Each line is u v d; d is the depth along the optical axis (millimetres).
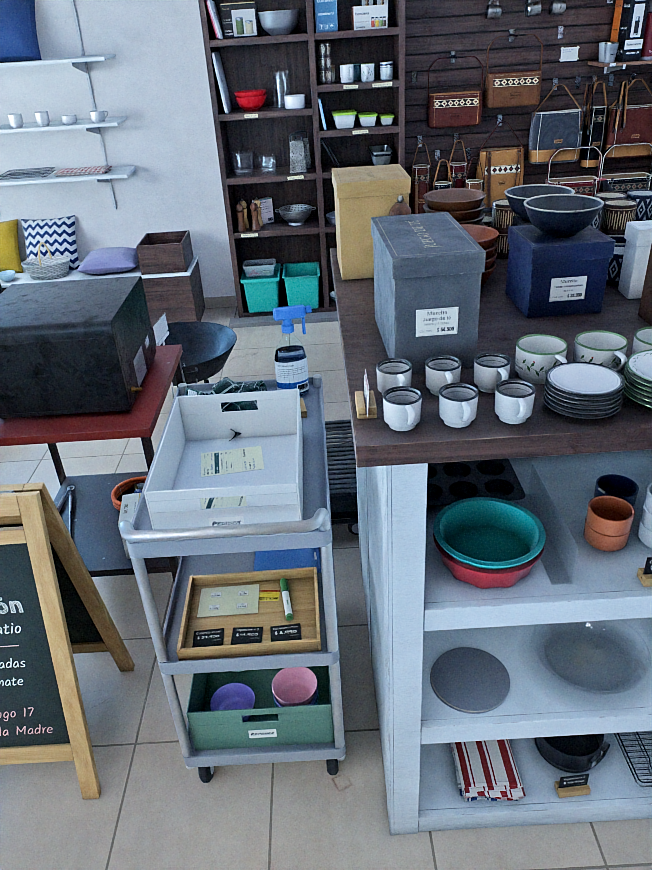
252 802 1787
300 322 4667
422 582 1262
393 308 1210
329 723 1714
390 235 1276
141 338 2226
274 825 1731
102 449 3386
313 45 3928
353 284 1723
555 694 1537
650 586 1319
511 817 1672
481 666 1608
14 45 4003
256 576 1763
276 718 1821
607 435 1059
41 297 2132
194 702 1765
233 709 1682
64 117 4161
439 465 1669
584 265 1411
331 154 4532
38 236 4640
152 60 4234
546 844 1653
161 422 3588
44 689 1715
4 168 4535
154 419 2050
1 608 1643
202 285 4978
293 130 4451
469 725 1484
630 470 1655
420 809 1679
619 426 1063
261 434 1718
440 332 1225
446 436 1068
